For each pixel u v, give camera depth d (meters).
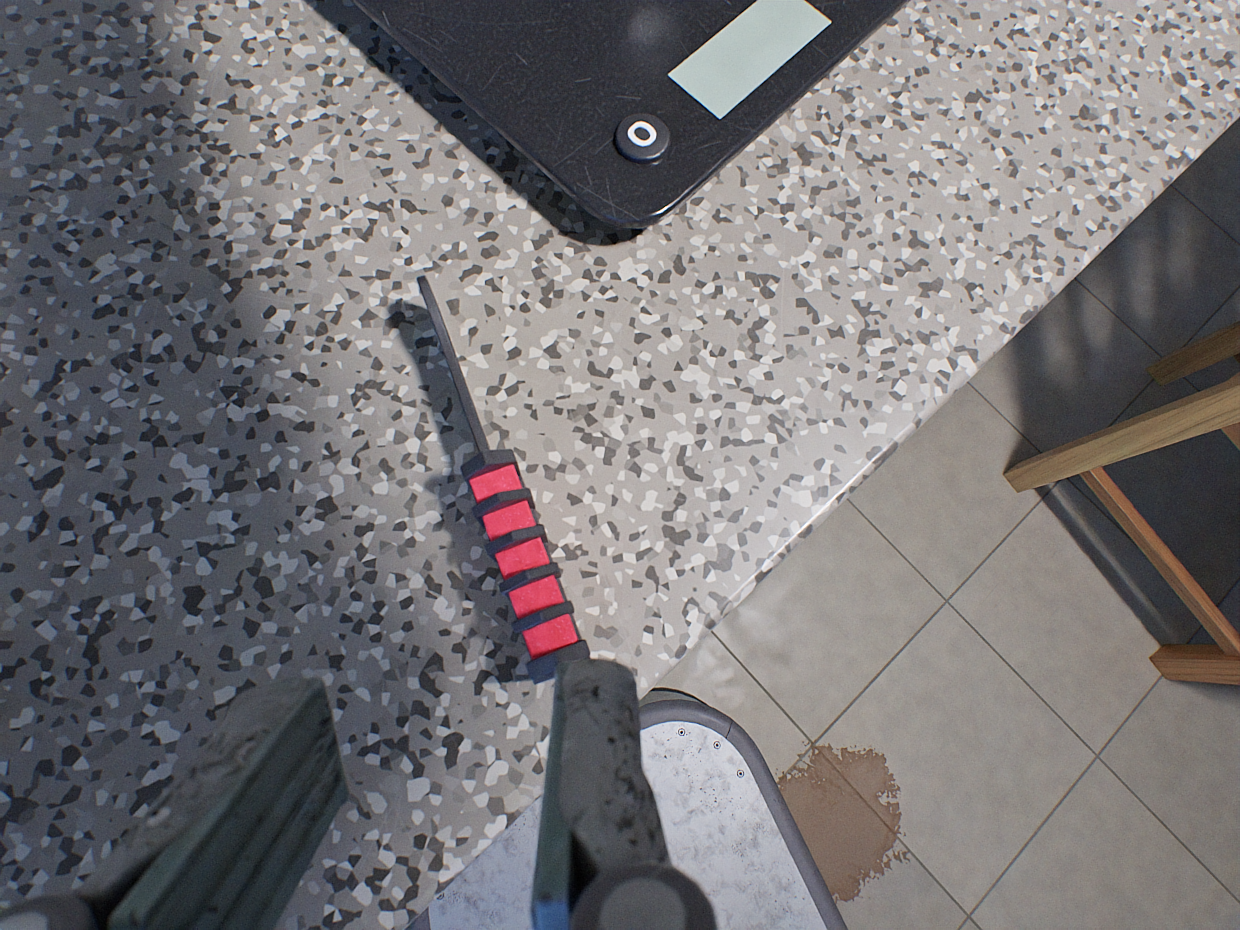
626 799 0.083
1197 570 1.170
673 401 0.218
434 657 0.193
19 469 0.198
